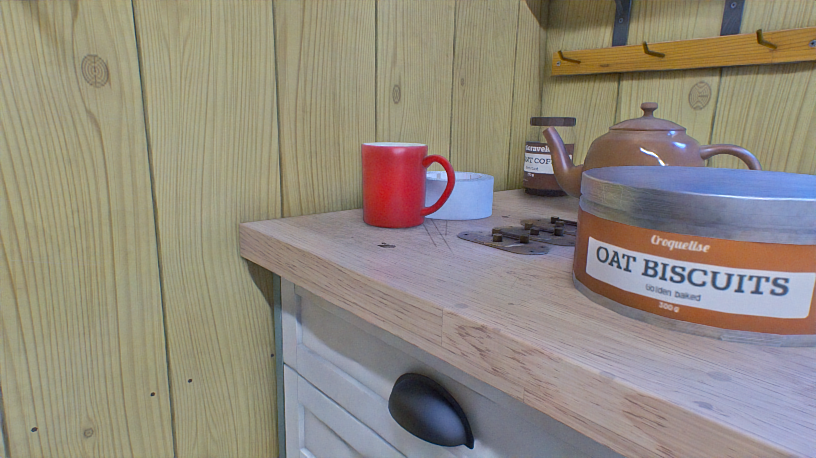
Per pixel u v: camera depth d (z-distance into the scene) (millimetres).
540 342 318
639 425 269
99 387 585
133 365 604
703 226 321
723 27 749
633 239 350
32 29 494
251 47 624
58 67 511
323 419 617
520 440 397
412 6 763
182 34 574
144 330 604
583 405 293
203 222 624
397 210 609
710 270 323
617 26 861
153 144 575
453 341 367
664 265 337
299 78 669
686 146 600
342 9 691
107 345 582
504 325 343
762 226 311
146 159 573
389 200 606
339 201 742
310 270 511
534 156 851
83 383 575
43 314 539
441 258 497
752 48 715
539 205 796
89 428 587
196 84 592
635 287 354
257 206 664
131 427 615
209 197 623
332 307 568
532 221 667
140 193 575
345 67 709
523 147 985
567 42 936
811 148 696
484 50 873
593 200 391
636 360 298
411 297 397
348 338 566
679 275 332
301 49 664
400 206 608
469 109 875
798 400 262
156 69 564
